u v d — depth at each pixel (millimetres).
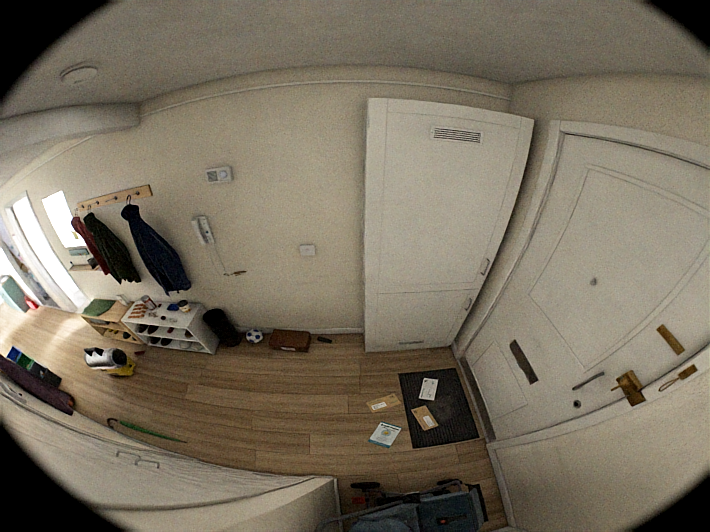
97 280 1485
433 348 2012
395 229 1138
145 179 1025
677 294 360
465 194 1037
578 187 716
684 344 303
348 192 1276
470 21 291
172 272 1360
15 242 906
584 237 732
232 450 1014
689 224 317
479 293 1582
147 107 726
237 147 1023
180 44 272
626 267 551
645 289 475
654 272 445
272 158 1096
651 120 314
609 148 525
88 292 1577
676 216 355
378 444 1204
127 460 252
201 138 947
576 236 772
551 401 782
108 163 876
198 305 1721
